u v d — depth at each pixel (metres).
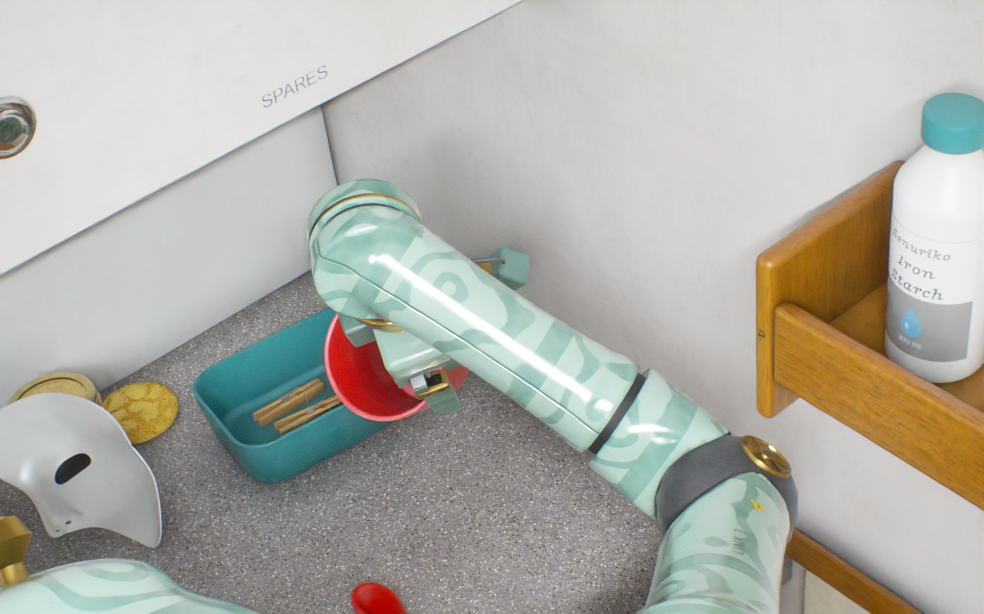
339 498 1.376
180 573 1.327
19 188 0.910
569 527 1.319
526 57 1.223
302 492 1.386
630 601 1.249
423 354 1.113
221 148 0.995
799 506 1.233
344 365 1.274
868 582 1.179
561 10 1.155
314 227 1.036
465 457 1.397
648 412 1.005
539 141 1.269
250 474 1.394
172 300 1.530
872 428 0.879
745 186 1.089
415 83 1.381
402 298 1.018
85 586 0.505
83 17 0.887
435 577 1.293
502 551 1.307
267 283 1.602
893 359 0.907
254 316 1.586
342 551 1.327
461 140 1.367
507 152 1.317
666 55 1.085
